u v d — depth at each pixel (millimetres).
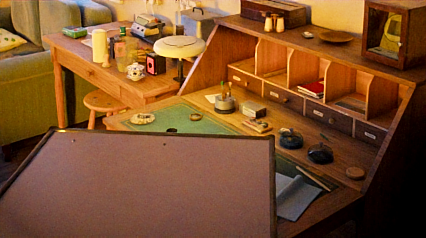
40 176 1195
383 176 1680
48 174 1202
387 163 1681
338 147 1915
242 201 1098
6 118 3242
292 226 1495
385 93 1972
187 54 1914
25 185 1161
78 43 3089
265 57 2370
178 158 1265
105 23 3592
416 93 1715
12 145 3532
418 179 1820
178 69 2518
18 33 4398
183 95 2366
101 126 3787
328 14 2274
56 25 3644
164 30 3281
